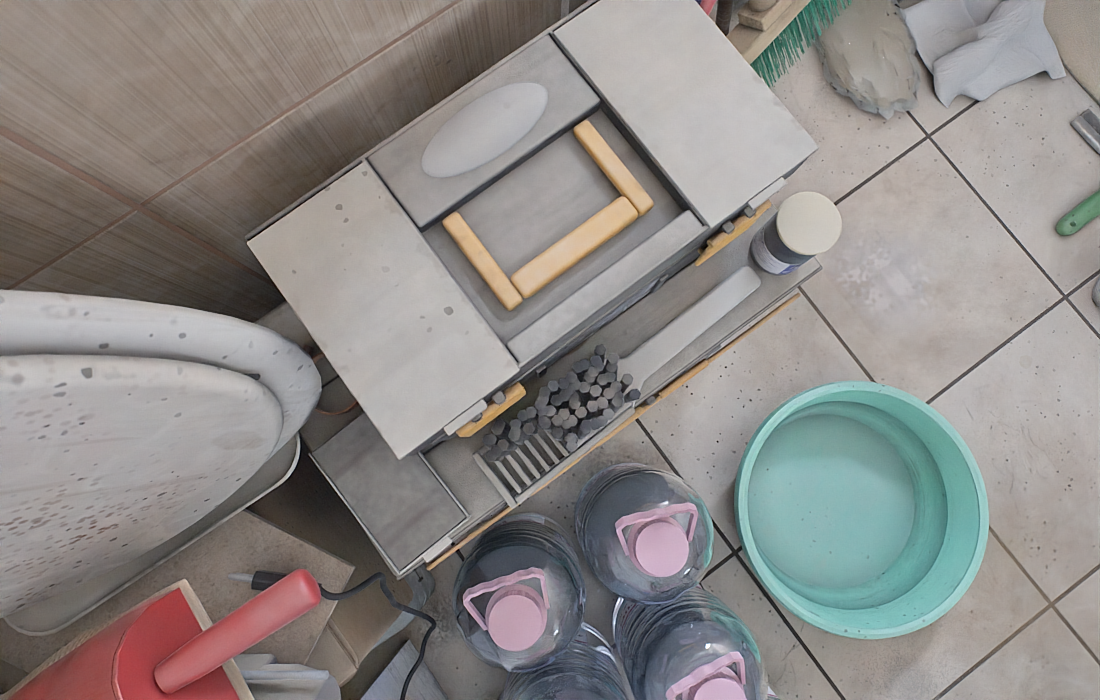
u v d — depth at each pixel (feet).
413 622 3.313
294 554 1.850
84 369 0.971
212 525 1.797
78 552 1.462
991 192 3.691
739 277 1.812
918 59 3.798
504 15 1.579
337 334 1.319
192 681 1.311
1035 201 3.688
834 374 3.531
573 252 1.363
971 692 3.315
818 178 3.685
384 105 1.586
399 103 1.619
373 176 1.367
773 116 1.401
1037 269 3.632
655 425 3.475
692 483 3.436
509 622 2.299
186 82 1.155
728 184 1.378
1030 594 3.387
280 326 1.814
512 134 1.387
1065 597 3.389
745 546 2.959
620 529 2.307
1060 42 3.795
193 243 1.578
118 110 1.117
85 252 1.367
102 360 0.999
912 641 3.344
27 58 0.948
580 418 1.613
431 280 1.338
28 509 1.189
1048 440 3.500
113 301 1.003
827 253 3.625
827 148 3.711
